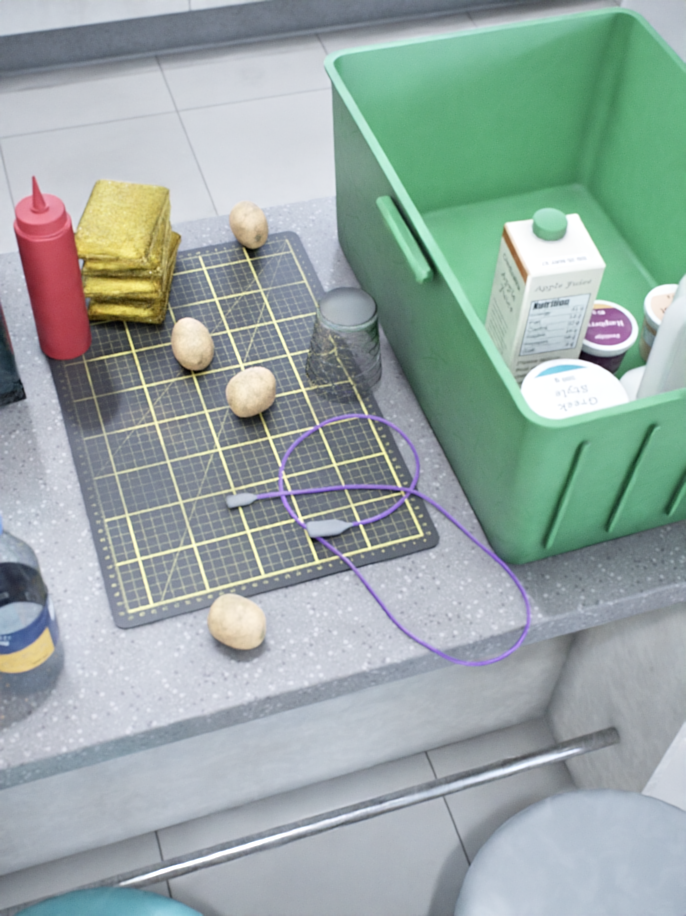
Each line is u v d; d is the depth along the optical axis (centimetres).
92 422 112.1
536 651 173.8
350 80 117.0
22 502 106.2
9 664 89.8
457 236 131.2
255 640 95.7
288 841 155.3
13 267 125.5
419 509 107.3
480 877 112.8
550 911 111.0
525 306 101.0
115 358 117.4
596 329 113.5
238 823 181.4
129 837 179.0
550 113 128.6
